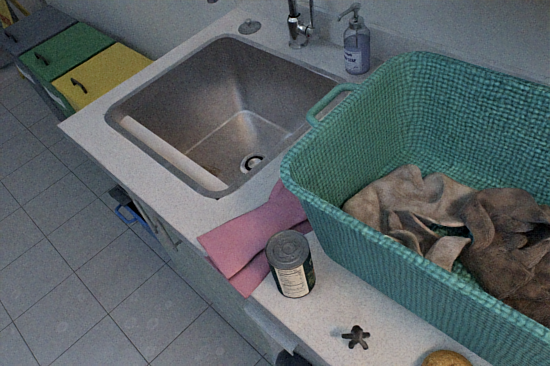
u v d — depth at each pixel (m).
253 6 1.300
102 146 1.054
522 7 0.779
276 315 0.705
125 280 1.895
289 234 0.680
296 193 0.597
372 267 0.636
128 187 0.949
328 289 0.717
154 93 1.207
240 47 1.261
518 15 0.792
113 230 2.087
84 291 1.896
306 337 0.674
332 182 0.744
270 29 1.254
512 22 0.808
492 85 0.685
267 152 1.314
